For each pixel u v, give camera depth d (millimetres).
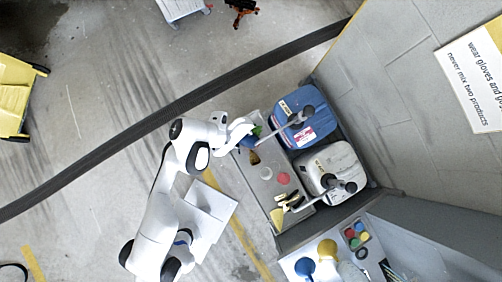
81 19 1776
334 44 761
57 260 1578
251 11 1780
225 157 1755
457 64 373
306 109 666
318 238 859
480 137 400
